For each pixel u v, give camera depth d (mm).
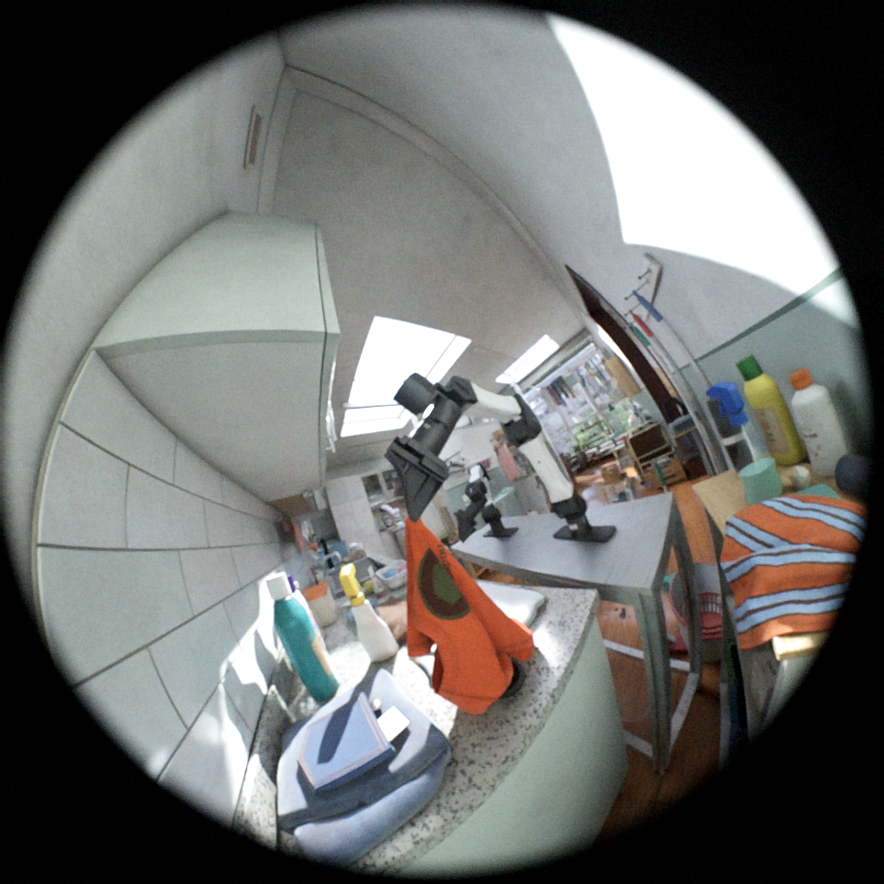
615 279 595
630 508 403
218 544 239
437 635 181
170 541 123
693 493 981
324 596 506
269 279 188
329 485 3656
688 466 1151
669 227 150
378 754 67
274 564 527
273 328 162
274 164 289
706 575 352
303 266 240
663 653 120
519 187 488
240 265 168
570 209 403
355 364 1842
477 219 902
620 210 230
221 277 144
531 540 596
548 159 230
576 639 176
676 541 289
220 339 132
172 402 142
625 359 1646
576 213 399
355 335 1518
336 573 1278
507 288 1597
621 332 1506
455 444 3012
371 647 280
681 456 1288
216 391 178
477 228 968
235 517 353
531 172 336
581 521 433
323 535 3572
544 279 1578
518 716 102
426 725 106
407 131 342
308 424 357
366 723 108
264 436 317
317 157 347
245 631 192
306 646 216
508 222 948
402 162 491
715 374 309
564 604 260
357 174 489
